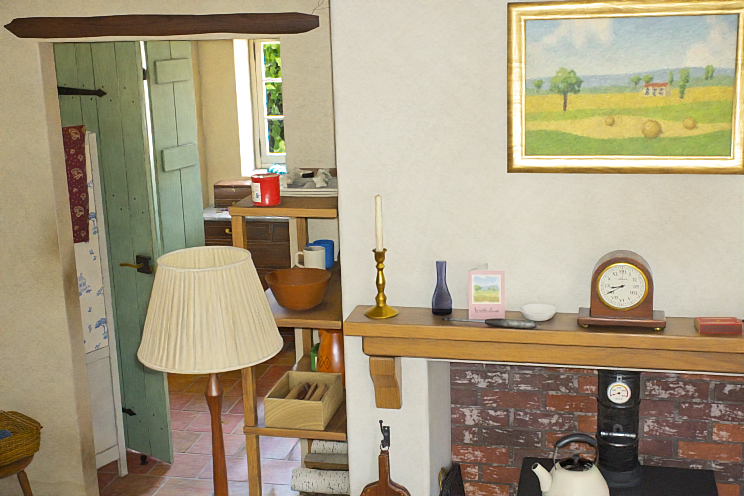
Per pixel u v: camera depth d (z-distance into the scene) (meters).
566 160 2.992
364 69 3.070
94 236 4.758
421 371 3.262
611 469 3.240
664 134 2.922
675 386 3.549
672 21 2.846
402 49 3.031
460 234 3.126
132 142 4.813
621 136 2.949
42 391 4.478
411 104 3.064
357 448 3.375
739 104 2.853
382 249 3.098
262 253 6.573
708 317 2.941
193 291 2.586
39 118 4.170
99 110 4.917
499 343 3.066
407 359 3.262
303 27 3.840
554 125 2.982
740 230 2.944
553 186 3.030
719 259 2.976
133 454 5.304
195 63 6.845
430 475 3.363
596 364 3.018
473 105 3.025
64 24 4.043
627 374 3.137
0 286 4.398
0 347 4.471
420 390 3.277
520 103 2.981
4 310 4.422
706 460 3.594
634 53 2.887
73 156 4.580
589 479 3.043
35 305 4.383
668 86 2.889
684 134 2.910
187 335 2.582
